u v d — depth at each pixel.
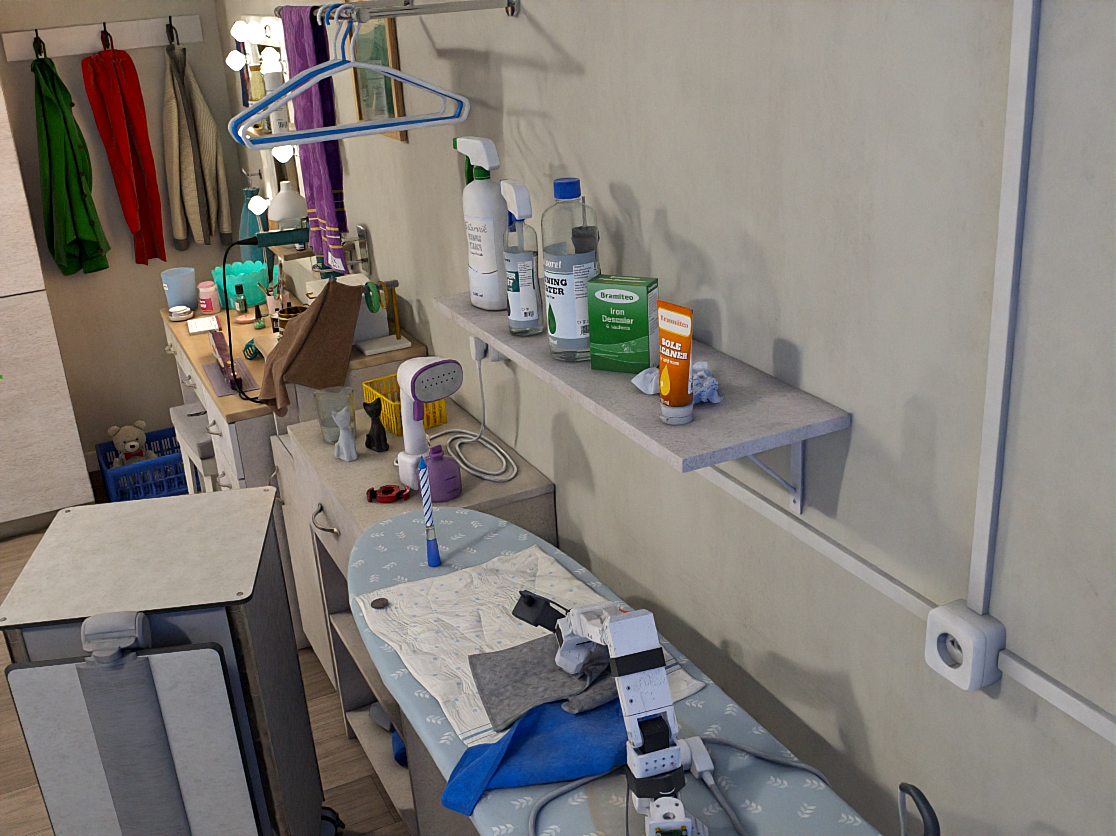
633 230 1.750
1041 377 1.085
